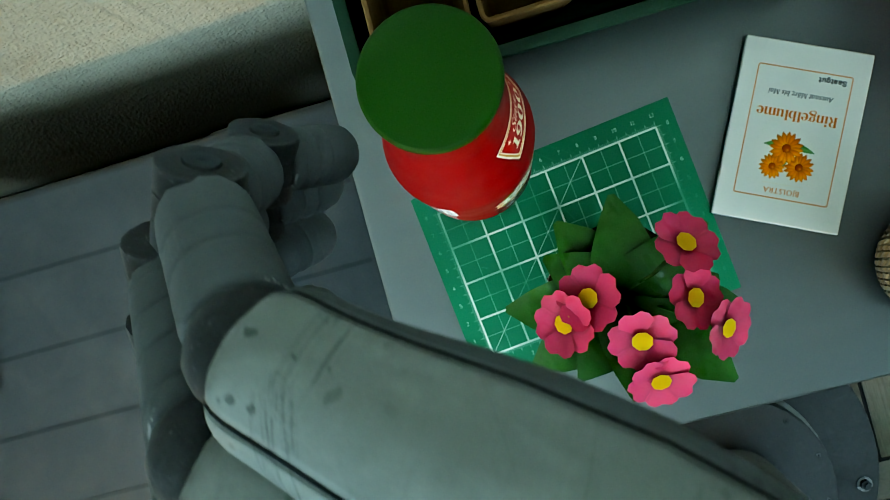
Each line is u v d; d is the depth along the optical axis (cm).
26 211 74.8
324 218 16.9
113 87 89.3
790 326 43.6
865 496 116.1
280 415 6.4
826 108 42.3
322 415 6.3
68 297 74.8
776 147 42.6
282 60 97.2
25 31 67.0
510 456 5.8
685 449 5.9
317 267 72.3
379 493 6.0
